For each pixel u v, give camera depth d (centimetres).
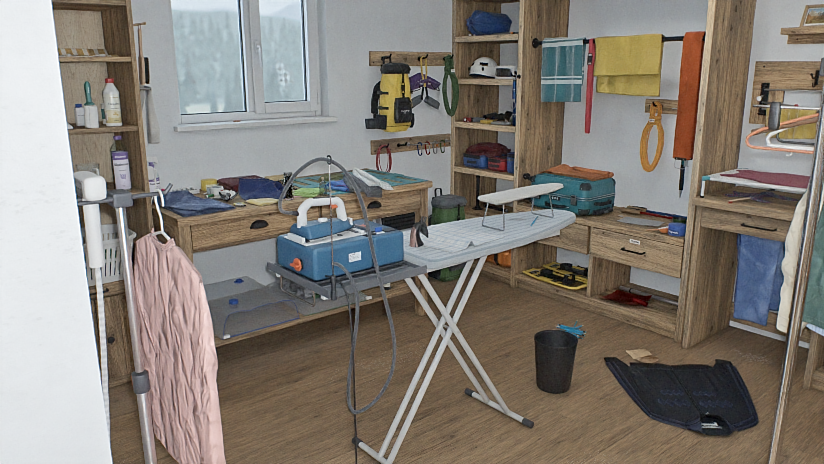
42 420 108.2
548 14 442.1
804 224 126.9
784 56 354.5
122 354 321.0
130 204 138.2
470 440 280.2
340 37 420.3
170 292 145.6
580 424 292.4
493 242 254.3
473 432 286.4
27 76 97.6
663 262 376.9
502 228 276.2
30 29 96.7
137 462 264.4
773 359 355.7
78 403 111.6
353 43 427.5
